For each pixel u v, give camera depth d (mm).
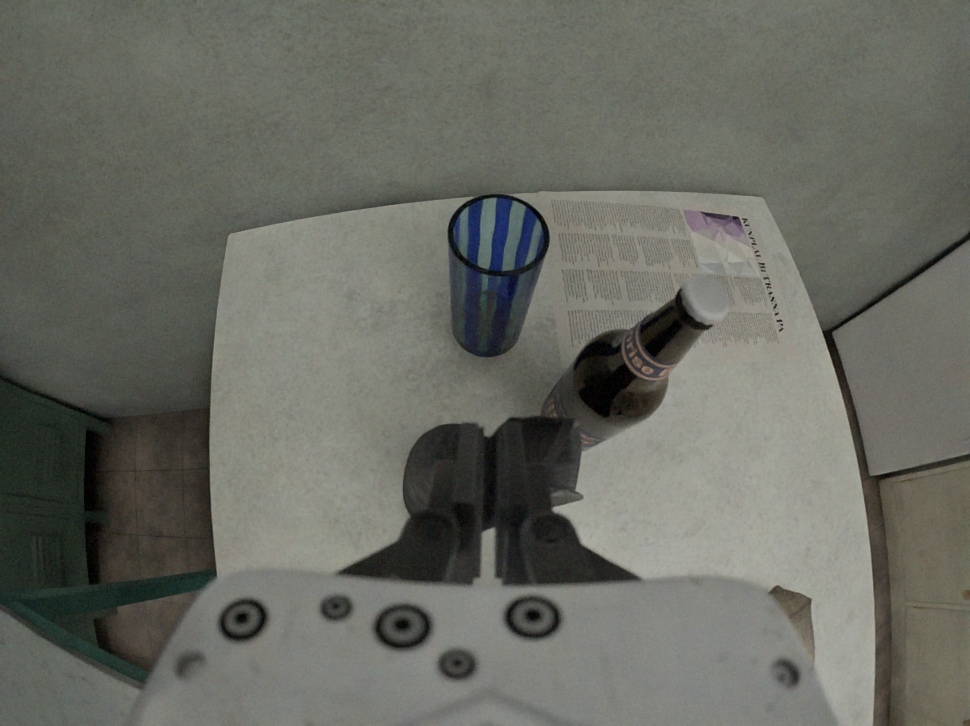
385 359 392
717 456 371
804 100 340
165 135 302
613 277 430
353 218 444
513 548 92
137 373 799
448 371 391
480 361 395
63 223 345
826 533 342
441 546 85
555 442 137
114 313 557
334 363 389
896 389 938
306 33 255
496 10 265
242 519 336
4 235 313
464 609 55
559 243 441
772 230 471
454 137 397
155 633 866
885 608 922
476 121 380
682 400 389
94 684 245
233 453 356
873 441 1041
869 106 327
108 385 831
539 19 275
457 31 281
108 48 196
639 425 380
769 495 358
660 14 266
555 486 211
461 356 396
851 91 312
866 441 1074
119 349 675
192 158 341
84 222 360
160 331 649
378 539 339
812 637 302
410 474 234
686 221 463
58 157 265
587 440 295
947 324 720
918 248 693
